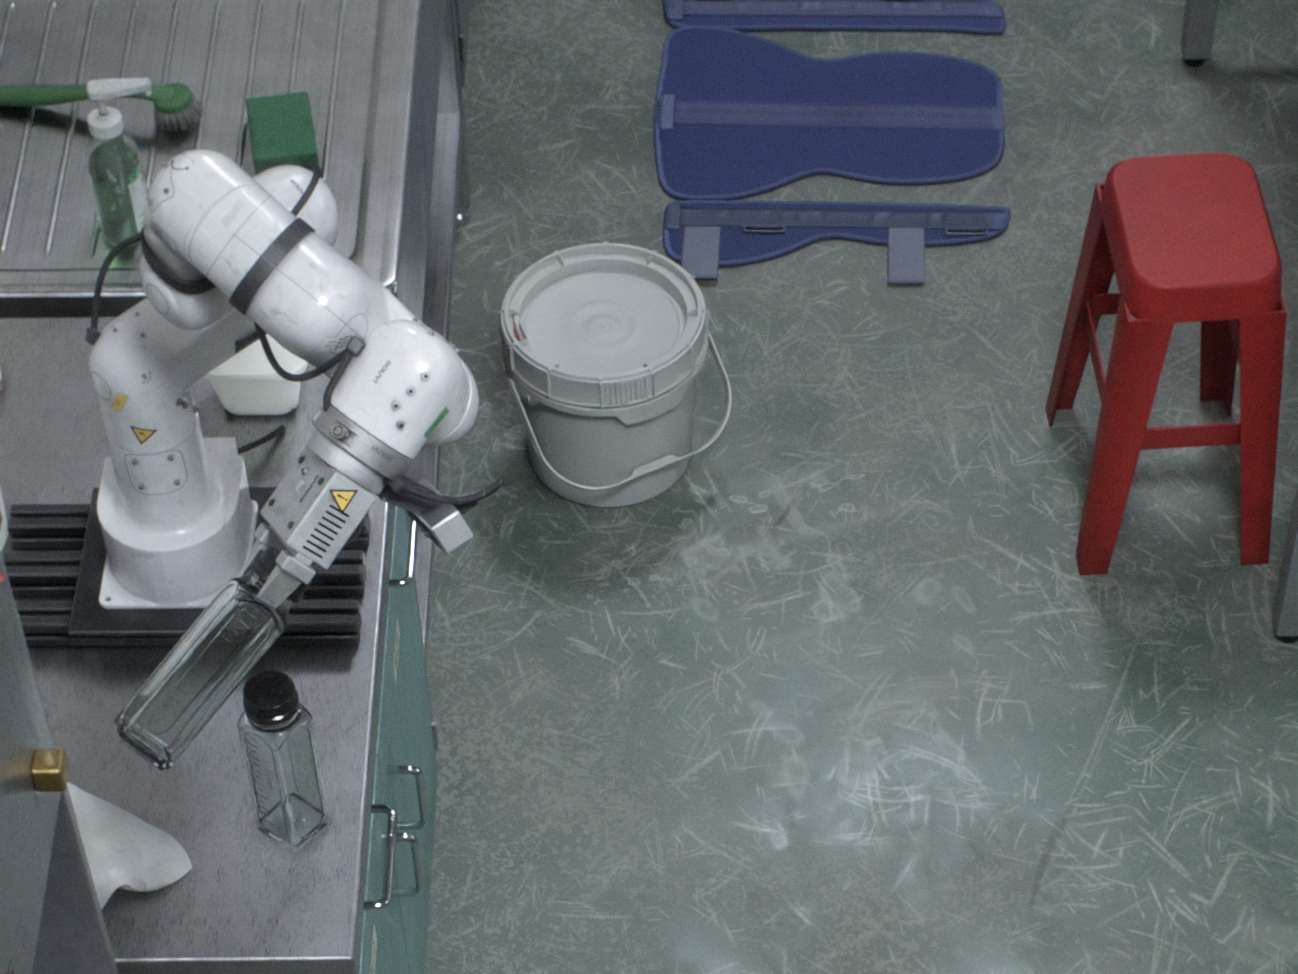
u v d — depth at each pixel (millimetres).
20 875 2175
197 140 3234
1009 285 4259
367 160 3212
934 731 3762
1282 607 3789
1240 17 4624
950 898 3604
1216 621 3872
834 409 4109
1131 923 3581
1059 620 3874
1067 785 3709
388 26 3345
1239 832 3663
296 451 2943
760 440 4073
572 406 3831
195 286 2387
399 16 3356
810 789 3707
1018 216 4347
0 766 2118
